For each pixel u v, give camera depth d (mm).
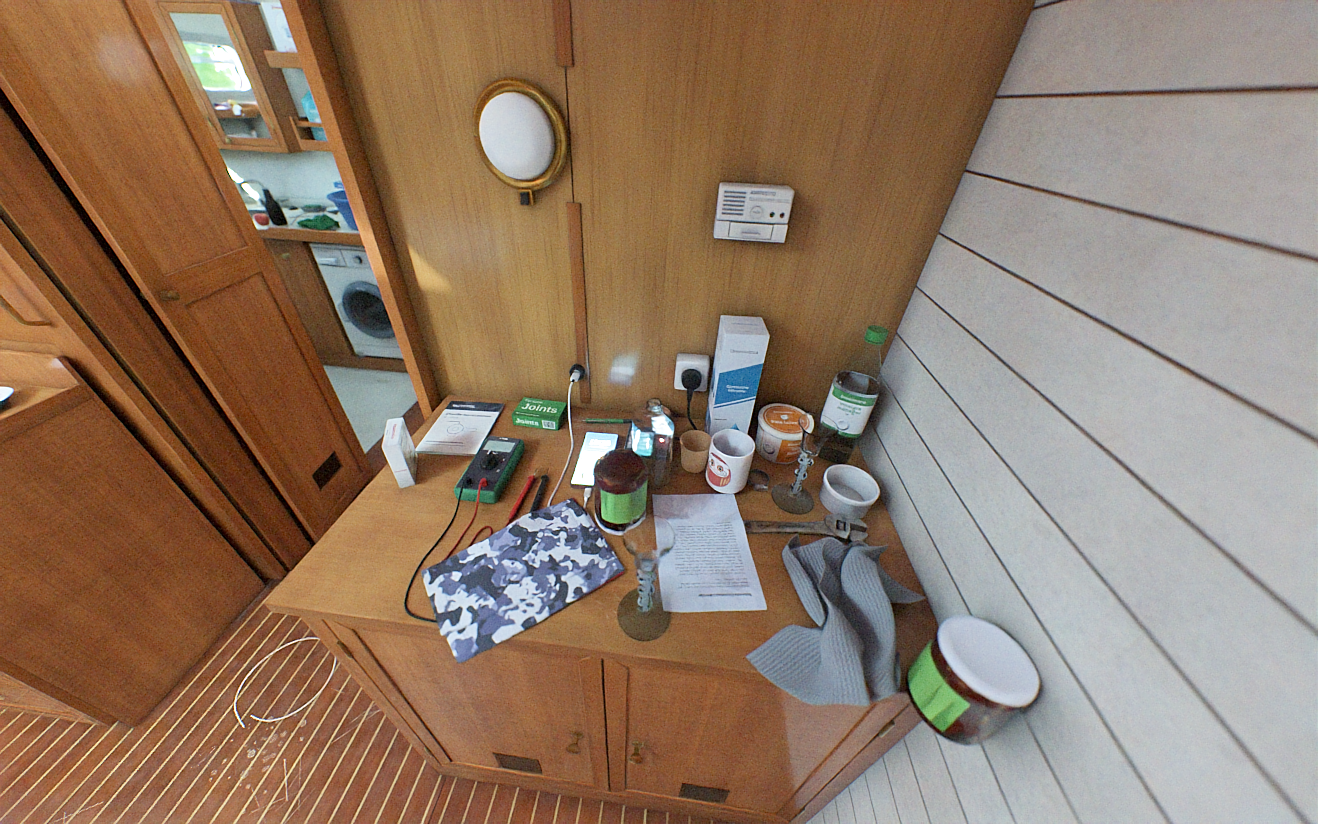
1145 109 369
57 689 994
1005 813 442
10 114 862
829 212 664
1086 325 404
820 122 599
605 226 715
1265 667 265
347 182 677
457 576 592
